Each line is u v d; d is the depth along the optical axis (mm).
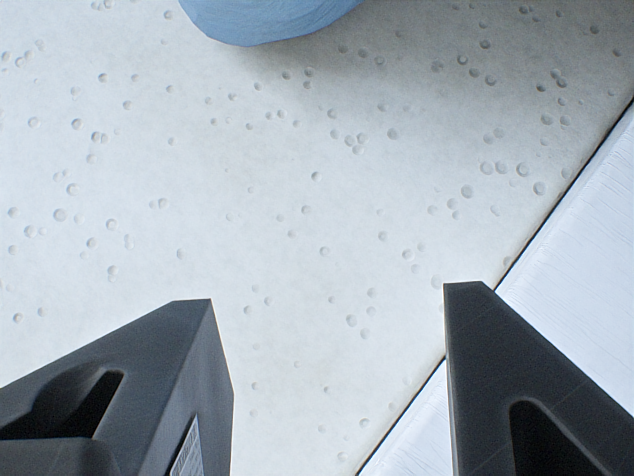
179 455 103
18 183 290
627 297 240
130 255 288
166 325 119
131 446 93
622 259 241
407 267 290
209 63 299
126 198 291
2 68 296
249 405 282
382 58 301
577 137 299
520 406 112
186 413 109
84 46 298
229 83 298
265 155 294
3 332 282
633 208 244
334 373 284
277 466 279
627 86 303
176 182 292
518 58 303
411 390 285
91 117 294
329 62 300
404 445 232
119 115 295
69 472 79
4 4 300
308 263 289
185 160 293
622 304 239
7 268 286
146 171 292
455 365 116
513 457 107
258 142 295
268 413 281
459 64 302
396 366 285
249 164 294
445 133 298
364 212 292
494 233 293
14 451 81
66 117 294
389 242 291
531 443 116
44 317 284
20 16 299
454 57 302
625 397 235
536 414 112
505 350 116
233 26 276
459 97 300
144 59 298
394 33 302
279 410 282
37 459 80
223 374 130
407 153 296
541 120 299
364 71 300
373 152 296
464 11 305
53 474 79
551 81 302
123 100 296
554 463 114
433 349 286
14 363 281
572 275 240
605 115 301
